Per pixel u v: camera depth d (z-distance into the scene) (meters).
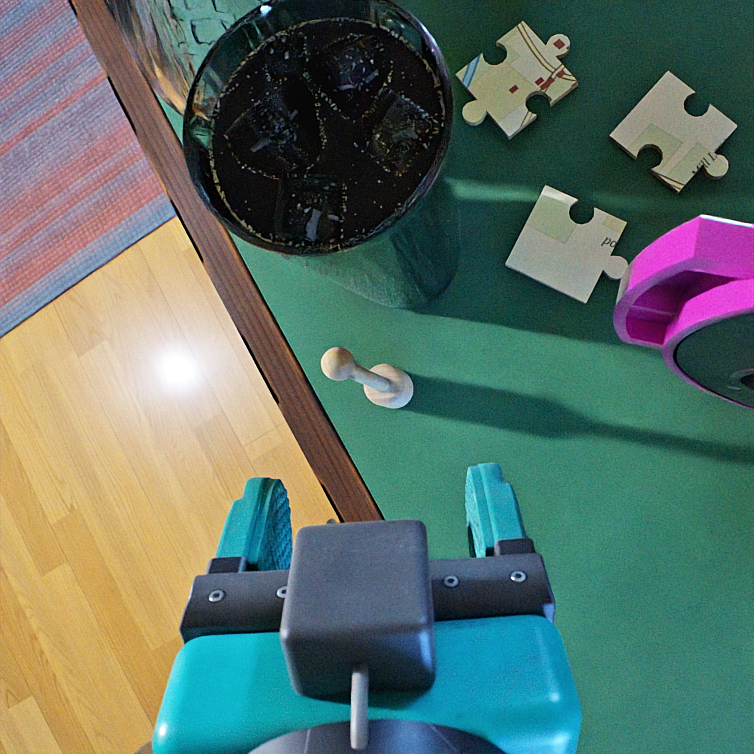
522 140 0.340
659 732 0.327
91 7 0.375
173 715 0.140
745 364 0.228
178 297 1.134
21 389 1.174
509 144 0.341
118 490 1.144
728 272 0.166
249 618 0.164
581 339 0.335
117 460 1.145
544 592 0.170
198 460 1.125
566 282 0.332
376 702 0.143
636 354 0.331
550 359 0.337
